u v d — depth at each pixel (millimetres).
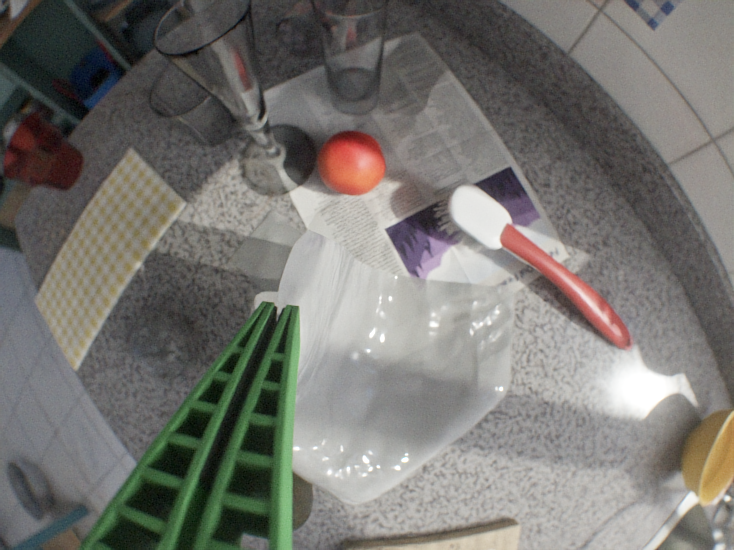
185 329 290
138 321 290
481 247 298
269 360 79
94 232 297
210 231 300
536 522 267
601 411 281
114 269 292
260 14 331
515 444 279
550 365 287
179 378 284
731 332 239
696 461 218
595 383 285
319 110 313
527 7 240
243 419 62
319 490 274
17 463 938
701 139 181
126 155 306
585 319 292
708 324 277
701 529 278
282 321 92
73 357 280
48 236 300
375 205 302
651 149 240
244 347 87
